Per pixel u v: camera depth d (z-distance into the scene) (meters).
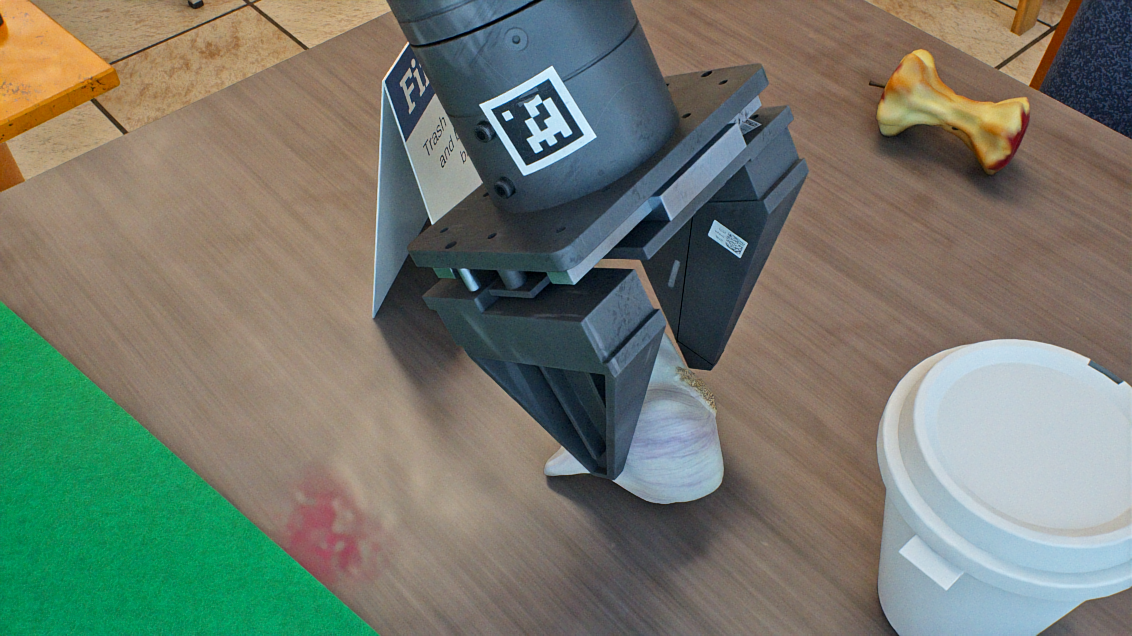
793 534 0.401
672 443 0.367
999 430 0.314
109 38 1.884
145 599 0.380
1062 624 0.378
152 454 0.419
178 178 0.527
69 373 0.445
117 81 0.582
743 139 0.326
